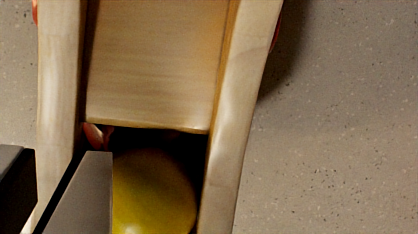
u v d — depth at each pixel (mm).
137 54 237
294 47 340
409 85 352
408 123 359
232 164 246
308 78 346
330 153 361
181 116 248
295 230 374
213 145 242
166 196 238
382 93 352
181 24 233
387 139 361
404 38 343
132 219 234
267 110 350
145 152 248
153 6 229
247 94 232
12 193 91
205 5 230
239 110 235
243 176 361
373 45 343
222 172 248
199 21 233
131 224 235
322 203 370
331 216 374
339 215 374
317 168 363
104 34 233
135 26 232
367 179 368
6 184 90
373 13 337
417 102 355
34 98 337
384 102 354
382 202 373
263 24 211
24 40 327
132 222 235
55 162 241
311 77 346
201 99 245
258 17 209
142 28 233
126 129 265
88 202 85
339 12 336
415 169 369
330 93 350
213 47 237
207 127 251
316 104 351
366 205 373
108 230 79
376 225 378
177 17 231
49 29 212
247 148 356
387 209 375
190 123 249
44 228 80
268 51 221
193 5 230
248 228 371
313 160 361
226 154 244
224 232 255
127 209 234
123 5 228
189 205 245
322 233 377
